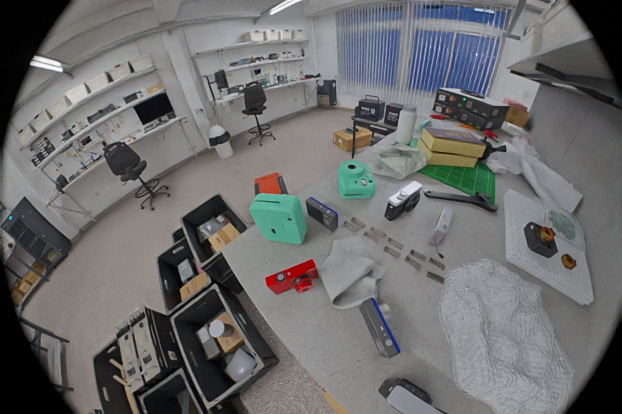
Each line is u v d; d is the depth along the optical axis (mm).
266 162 2646
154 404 452
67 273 1201
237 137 3664
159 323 785
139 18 1213
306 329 258
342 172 472
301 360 222
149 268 1371
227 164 2755
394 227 396
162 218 1912
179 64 2022
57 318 715
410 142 713
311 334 251
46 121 762
